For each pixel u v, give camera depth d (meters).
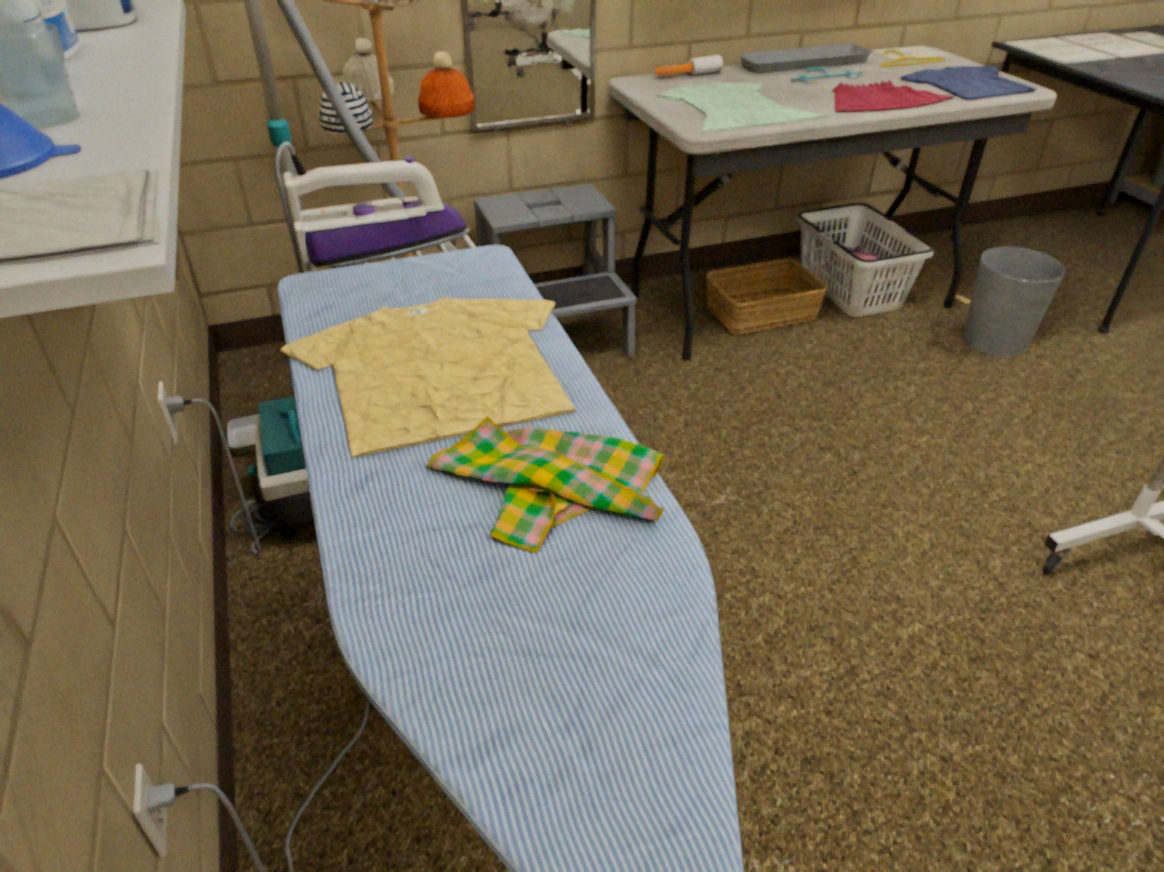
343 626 0.786
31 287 0.535
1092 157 3.549
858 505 2.184
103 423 1.251
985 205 3.500
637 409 2.512
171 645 1.364
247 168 2.457
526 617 0.794
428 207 1.422
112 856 0.917
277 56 2.313
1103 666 1.791
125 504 1.281
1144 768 1.607
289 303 1.264
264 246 2.606
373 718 1.689
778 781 1.585
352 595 0.815
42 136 0.708
